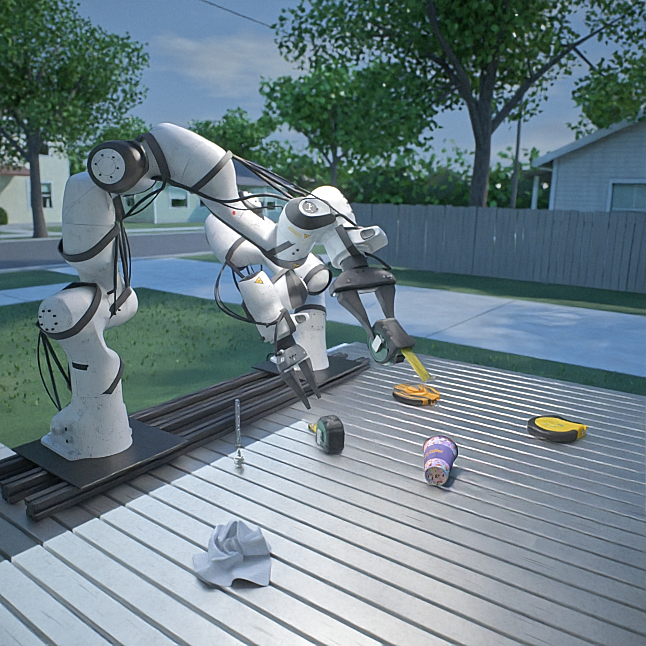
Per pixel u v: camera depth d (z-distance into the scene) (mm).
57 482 1196
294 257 1209
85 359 1190
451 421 1611
